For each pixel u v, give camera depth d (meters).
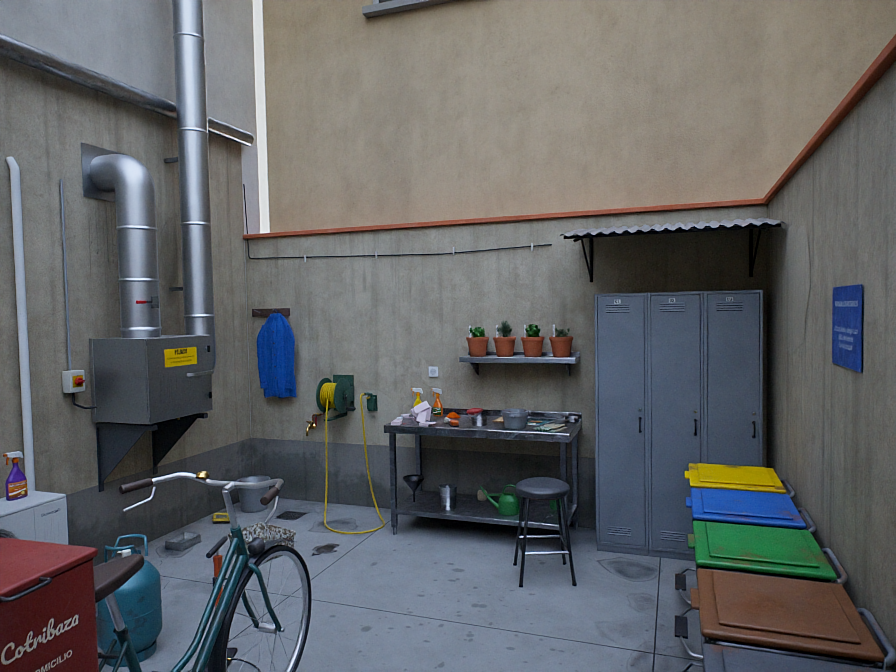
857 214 2.197
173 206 5.004
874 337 2.012
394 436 4.780
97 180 4.283
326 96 5.823
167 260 4.943
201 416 4.614
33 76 3.916
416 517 5.212
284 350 5.632
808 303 3.016
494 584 3.914
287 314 5.680
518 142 5.242
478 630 3.357
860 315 2.134
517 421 4.498
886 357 1.898
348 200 5.798
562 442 4.337
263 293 5.783
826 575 2.171
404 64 5.549
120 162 4.213
